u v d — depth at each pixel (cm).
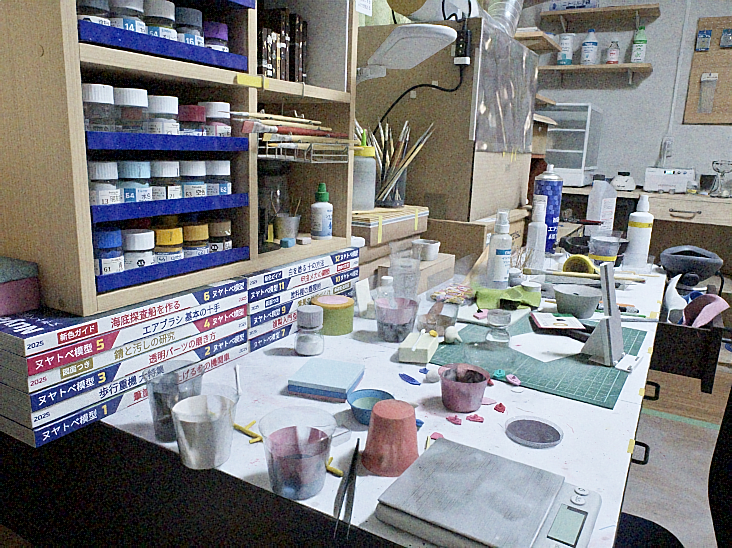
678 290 119.4
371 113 116.1
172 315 55.4
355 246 89.3
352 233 94.4
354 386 57.2
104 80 60.2
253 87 62.8
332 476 42.8
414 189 114.3
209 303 59.7
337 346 70.3
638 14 280.8
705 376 96.7
